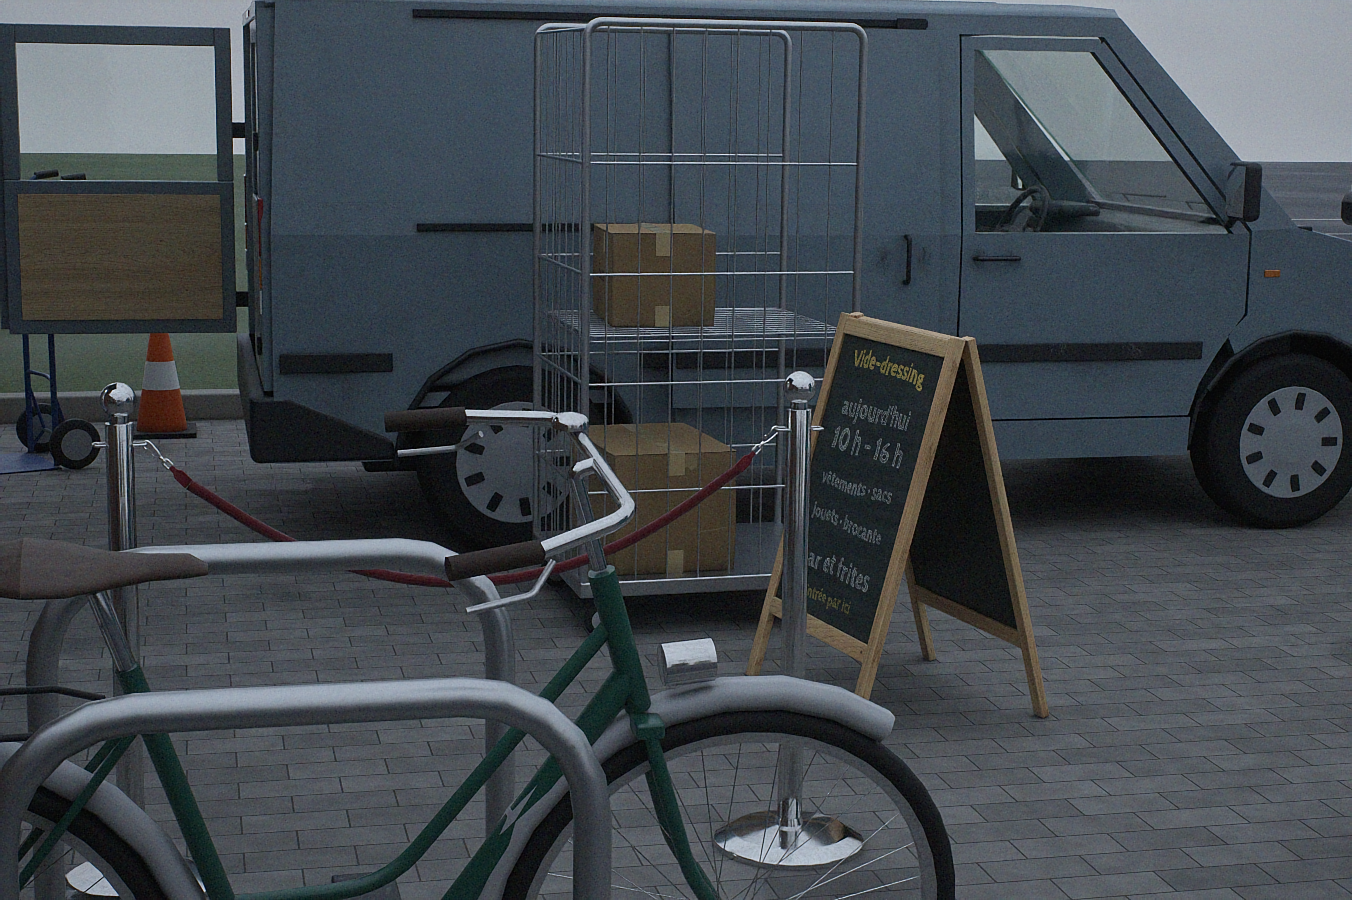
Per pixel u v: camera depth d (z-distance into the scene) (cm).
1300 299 737.9
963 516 529.5
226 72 793.4
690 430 632.7
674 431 630.3
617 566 594.5
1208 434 742.1
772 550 630.5
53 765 243.3
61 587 254.5
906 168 696.1
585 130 564.8
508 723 255.4
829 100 689.2
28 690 272.4
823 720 295.4
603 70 675.7
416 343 670.2
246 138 800.5
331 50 656.1
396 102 661.3
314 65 655.1
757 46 683.0
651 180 680.7
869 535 515.1
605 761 288.7
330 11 655.6
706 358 687.9
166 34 787.0
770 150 685.4
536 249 635.4
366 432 672.3
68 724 242.8
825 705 293.2
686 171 679.4
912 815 303.7
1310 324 740.4
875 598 506.5
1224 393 740.9
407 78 661.7
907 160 696.1
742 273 583.6
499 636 335.0
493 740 338.1
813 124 688.3
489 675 336.8
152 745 270.4
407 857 285.2
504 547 245.8
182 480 393.9
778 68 684.9
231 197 800.8
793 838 426.5
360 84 658.5
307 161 655.9
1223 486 744.7
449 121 665.2
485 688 253.7
